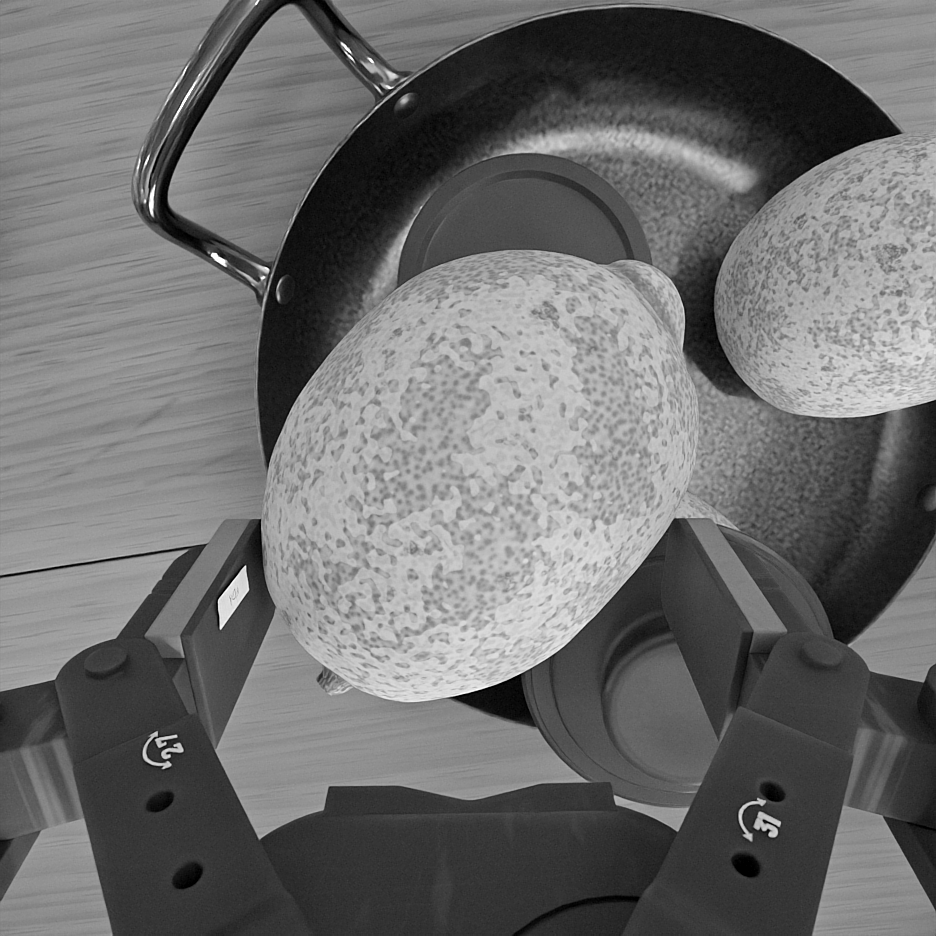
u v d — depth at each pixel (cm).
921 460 22.0
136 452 25.5
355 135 20.0
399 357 10.1
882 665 25.5
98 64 23.5
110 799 6.2
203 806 6.1
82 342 25.0
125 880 5.5
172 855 5.7
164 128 16.3
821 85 19.6
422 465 9.5
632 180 23.3
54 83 23.7
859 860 26.7
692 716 15.9
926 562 24.9
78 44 23.5
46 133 23.9
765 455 24.5
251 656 11.9
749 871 5.9
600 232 21.4
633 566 11.6
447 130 22.2
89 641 26.6
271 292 20.7
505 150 23.2
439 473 9.5
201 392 25.0
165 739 6.8
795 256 16.6
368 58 19.1
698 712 15.9
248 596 11.7
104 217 24.3
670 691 15.8
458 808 7.0
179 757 6.6
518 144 23.1
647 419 10.3
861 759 8.6
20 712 8.5
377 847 6.4
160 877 5.5
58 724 8.3
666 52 20.6
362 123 19.8
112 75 23.6
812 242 16.2
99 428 25.4
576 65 21.2
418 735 26.6
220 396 25.0
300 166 23.8
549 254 11.5
